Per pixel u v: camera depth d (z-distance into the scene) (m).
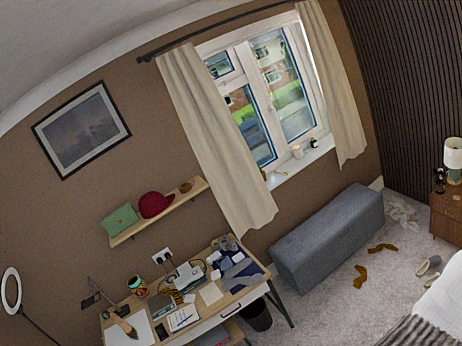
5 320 1.490
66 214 1.776
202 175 2.120
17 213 1.611
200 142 1.935
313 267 2.278
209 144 2.000
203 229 2.255
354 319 1.974
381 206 2.460
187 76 1.740
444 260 1.938
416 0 1.455
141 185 1.952
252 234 2.467
